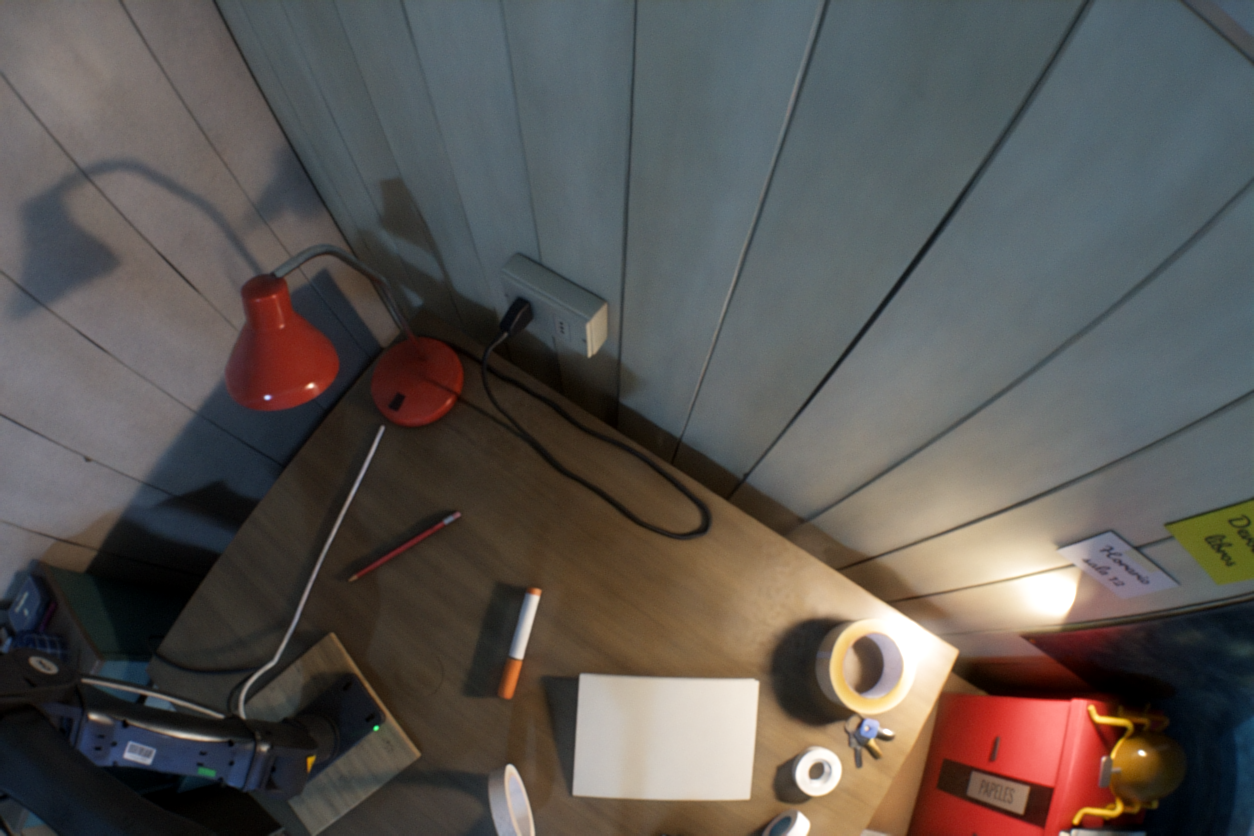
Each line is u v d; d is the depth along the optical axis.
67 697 0.288
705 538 0.683
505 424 0.737
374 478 0.711
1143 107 0.142
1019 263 0.250
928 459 0.447
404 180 0.607
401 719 0.604
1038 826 0.445
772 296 0.412
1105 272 0.215
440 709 0.609
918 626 0.637
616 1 0.267
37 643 0.497
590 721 0.595
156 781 0.834
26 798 0.194
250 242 0.748
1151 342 0.219
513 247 0.596
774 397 0.530
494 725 0.604
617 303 0.567
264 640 0.632
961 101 0.203
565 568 0.671
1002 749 0.573
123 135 0.472
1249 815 0.281
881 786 0.568
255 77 0.583
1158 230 0.176
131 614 0.729
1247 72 0.094
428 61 0.398
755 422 0.596
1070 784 0.429
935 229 0.273
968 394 0.356
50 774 0.207
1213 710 0.374
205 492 0.930
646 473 0.713
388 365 0.744
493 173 0.494
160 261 0.622
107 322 0.588
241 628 0.636
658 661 0.631
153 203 0.564
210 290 0.728
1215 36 0.096
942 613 0.693
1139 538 0.326
